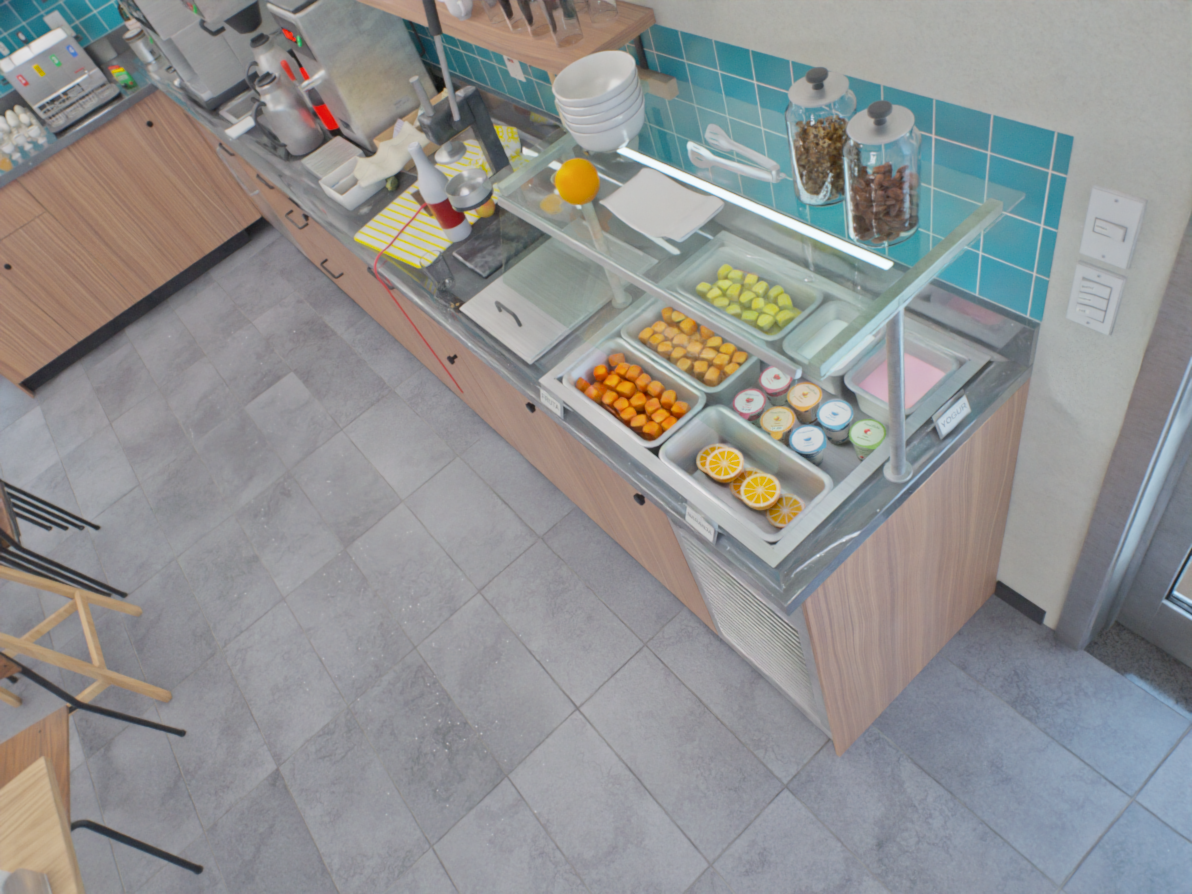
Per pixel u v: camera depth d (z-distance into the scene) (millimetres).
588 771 2192
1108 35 999
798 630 1525
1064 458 1593
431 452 3096
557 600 2542
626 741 2211
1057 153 1159
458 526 2838
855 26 1287
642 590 2477
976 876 1805
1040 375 1490
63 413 3989
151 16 3030
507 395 2253
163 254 4195
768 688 2188
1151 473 1432
